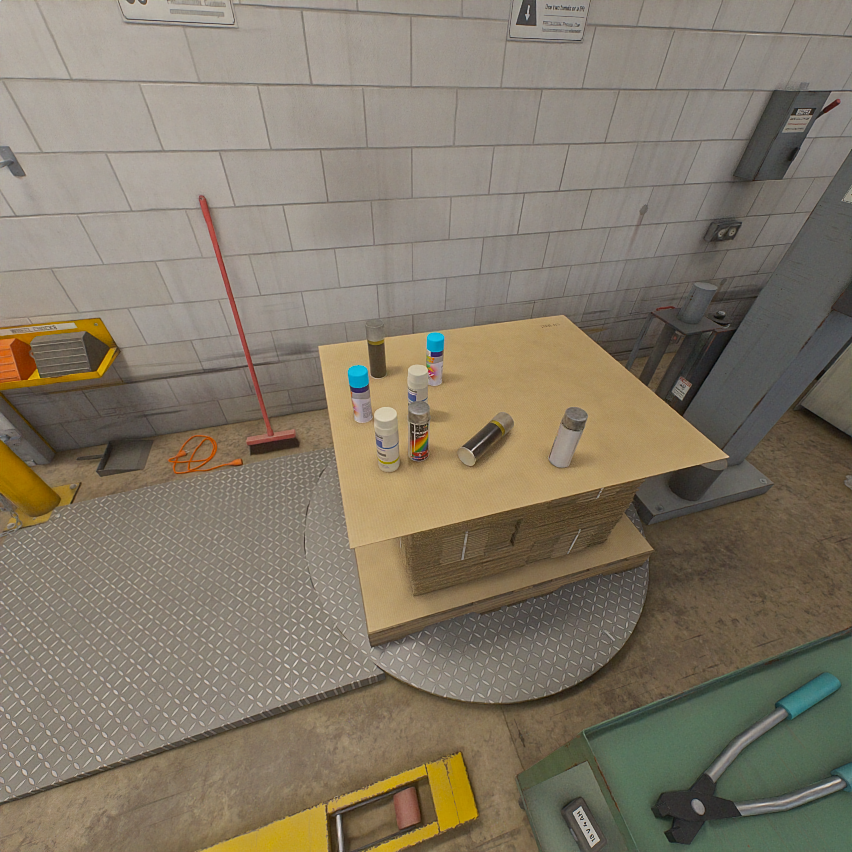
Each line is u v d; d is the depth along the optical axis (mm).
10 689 1392
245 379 2283
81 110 1402
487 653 1451
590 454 1227
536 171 1967
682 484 1951
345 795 1166
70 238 1631
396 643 1471
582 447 1249
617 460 1210
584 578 1615
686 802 623
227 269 1871
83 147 1465
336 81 1537
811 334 1542
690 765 674
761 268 2847
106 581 1672
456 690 1363
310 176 1718
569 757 752
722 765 658
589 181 2075
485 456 1212
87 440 2263
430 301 2281
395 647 1460
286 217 1796
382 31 1481
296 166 1680
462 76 1636
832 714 732
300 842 1095
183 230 1720
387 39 1499
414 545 1219
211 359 2146
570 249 2311
